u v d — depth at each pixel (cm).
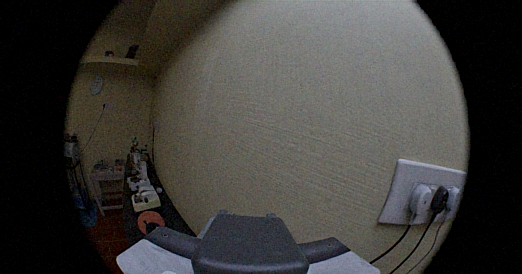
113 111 86.9
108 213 50.0
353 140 16.3
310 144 20.1
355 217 15.2
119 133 103.3
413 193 8.7
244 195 27.9
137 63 84.8
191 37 57.3
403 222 8.9
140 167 69.6
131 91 110.3
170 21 42.8
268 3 24.1
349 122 16.6
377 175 13.9
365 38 13.0
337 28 15.6
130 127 121.4
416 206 6.9
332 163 18.1
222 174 32.1
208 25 44.3
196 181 41.1
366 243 13.0
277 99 23.3
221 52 34.0
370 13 10.2
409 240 6.8
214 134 33.8
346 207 16.3
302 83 20.5
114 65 54.2
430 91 6.5
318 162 19.3
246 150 27.3
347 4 12.6
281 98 22.8
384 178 13.2
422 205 6.0
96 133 58.9
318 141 19.3
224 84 31.9
